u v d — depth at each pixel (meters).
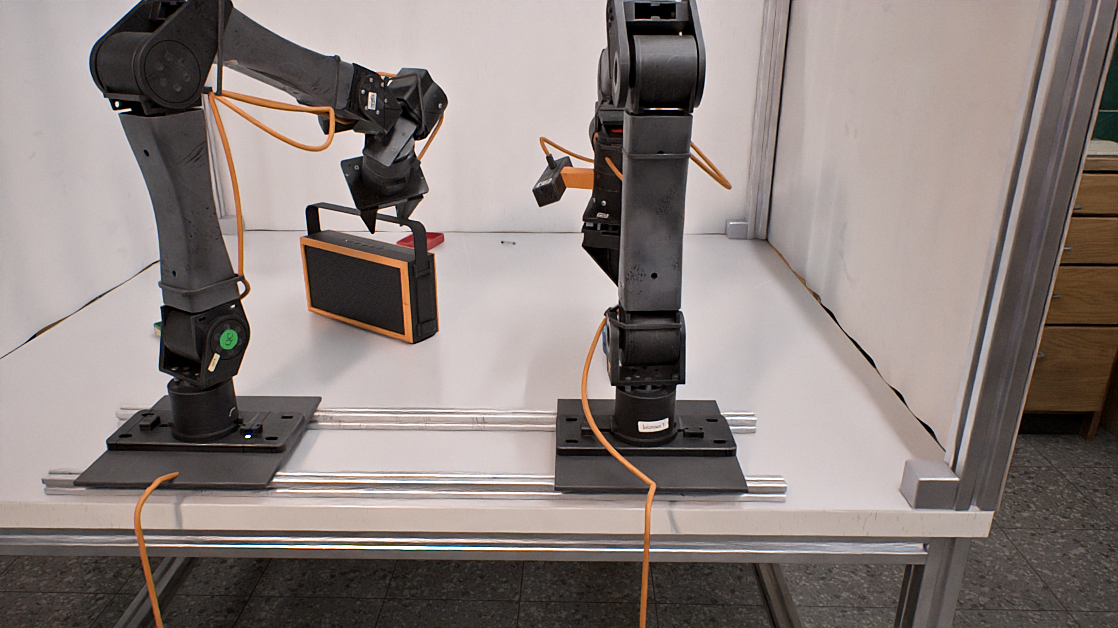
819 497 0.812
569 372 1.087
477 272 1.496
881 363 1.086
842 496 0.814
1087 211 2.163
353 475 0.810
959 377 0.870
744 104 1.662
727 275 1.488
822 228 1.361
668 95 0.726
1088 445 2.420
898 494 0.818
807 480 0.841
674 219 0.783
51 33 1.231
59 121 1.251
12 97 1.146
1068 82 0.650
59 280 1.252
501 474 0.811
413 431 0.933
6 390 1.026
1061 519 2.067
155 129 0.722
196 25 0.726
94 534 0.822
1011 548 1.954
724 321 1.269
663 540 0.819
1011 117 0.772
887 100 1.079
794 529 0.801
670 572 1.863
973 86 0.846
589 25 1.607
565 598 1.778
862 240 1.163
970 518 0.794
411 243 1.610
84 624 1.695
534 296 1.373
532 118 1.677
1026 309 0.714
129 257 1.446
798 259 1.494
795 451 0.897
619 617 1.724
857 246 1.181
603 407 0.936
